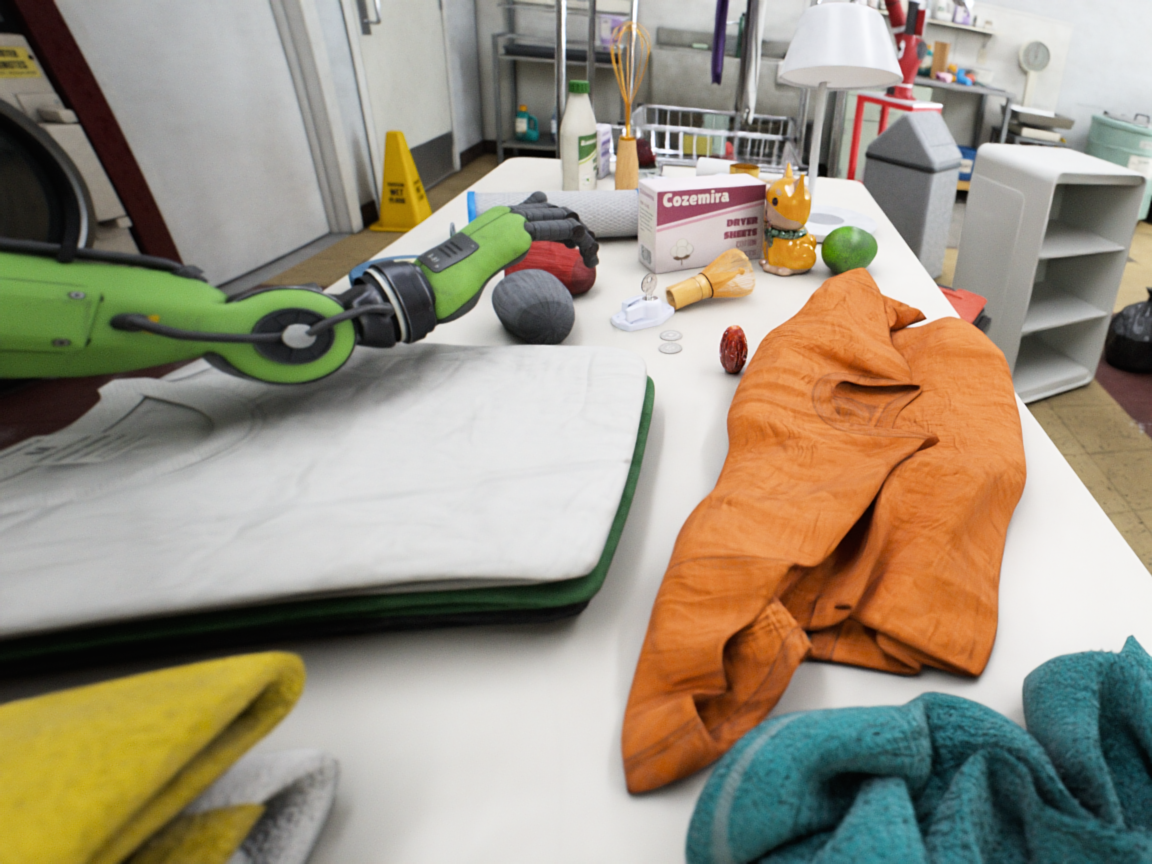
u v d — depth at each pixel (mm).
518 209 529
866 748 267
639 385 509
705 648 317
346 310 402
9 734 176
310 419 397
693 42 4490
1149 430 2475
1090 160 2423
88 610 264
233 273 2151
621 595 382
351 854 240
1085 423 2440
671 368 638
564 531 349
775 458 478
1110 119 5259
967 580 421
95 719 180
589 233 583
